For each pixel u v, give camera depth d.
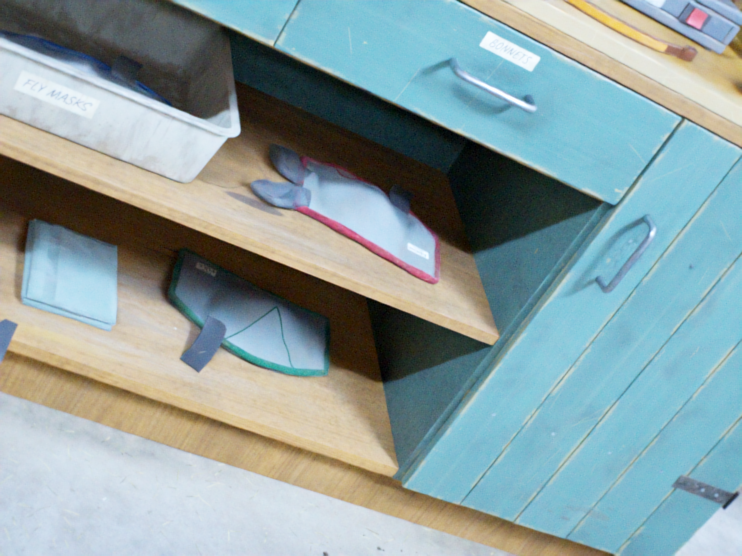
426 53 1.430
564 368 1.743
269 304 1.924
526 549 2.036
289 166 1.753
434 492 1.858
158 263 1.946
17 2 1.729
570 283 1.655
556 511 1.918
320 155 1.884
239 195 1.649
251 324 1.886
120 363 1.701
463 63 1.444
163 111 1.507
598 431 1.826
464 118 1.487
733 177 1.586
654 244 1.634
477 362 1.753
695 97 1.507
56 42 1.710
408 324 2.007
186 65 1.828
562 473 1.869
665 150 1.548
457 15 1.407
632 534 1.977
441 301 1.714
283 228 1.641
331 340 2.035
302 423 1.813
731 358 1.774
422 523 1.967
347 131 2.013
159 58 1.816
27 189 1.915
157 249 1.976
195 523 1.707
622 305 1.690
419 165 2.059
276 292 2.063
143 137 1.531
